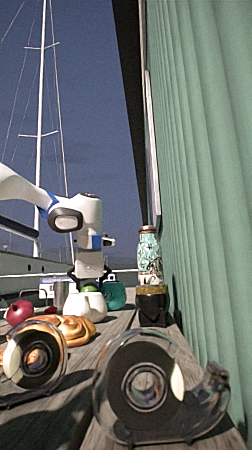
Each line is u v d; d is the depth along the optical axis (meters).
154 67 1.025
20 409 0.242
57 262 12.175
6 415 0.231
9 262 8.013
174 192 0.665
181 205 0.572
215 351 0.358
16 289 8.314
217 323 0.310
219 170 0.267
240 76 0.198
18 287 8.451
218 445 0.176
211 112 0.281
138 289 0.652
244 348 0.228
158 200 1.230
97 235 0.876
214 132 0.276
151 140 1.301
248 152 0.190
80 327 0.499
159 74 0.837
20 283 8.602
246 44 0.193
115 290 1.019
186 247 0.548
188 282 0.538
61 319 0.544
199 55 0.305
